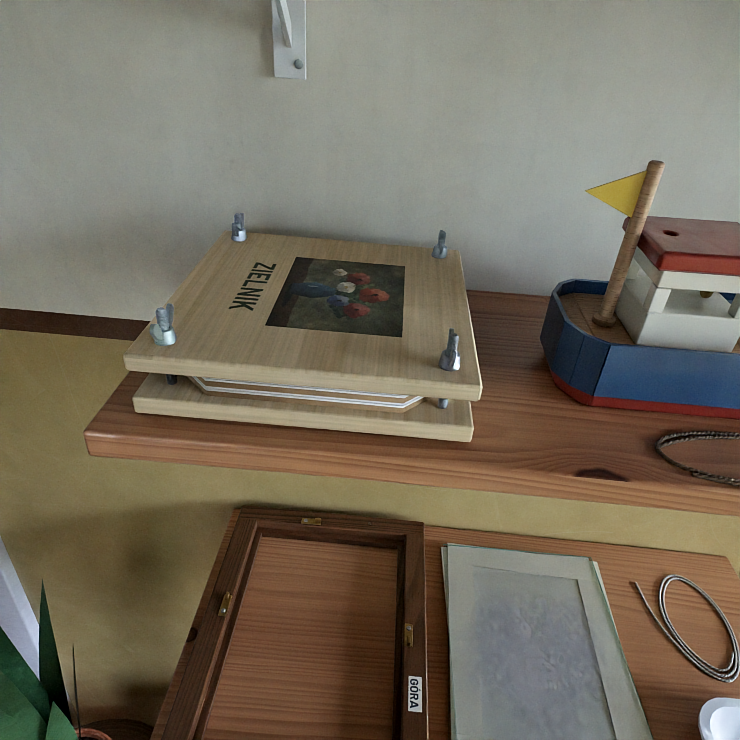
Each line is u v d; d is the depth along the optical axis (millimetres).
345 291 396
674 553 689
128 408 347
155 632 867
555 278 512
